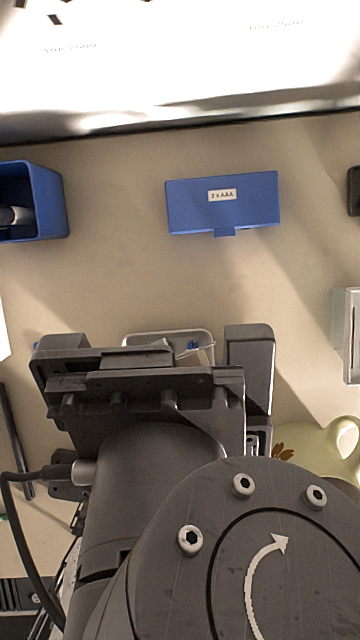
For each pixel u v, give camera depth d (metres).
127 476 0.155
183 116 0.439
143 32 0.171
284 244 0.494
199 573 0.070
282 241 0.493
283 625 0.069
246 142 0.470
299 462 0.453
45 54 0.183
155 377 0.162
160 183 0.483
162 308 0.515
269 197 0.453
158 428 0.169
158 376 0.162
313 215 0.485
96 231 0.497
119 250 0.501
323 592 0.075
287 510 0.084
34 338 0.529
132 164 0.479
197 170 0.479
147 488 0.150
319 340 0.518
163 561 0.069
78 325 0.523
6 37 0.165
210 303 0.512
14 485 0.576
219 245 0.496
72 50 0.182
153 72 0.309
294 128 0.466
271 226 0.490
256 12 0.163
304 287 0.504
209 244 0.496
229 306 0.512
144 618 0.063
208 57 0.290
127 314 0.518
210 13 0.160
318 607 0.073
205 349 0.519
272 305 0.510
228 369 0.170
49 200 0.435
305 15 0.169
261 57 0.299
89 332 0.525
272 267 0.500
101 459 0.173
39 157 0.481
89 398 0.171
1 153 0.481
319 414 0.539
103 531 0.144
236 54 0.289
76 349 0.175
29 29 0.160
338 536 0.084
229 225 0.461
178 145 0.473
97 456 0.188
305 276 0.501
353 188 0.476
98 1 0.145
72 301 0.517
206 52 0.282
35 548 0.598
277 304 0.510
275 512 0.083
